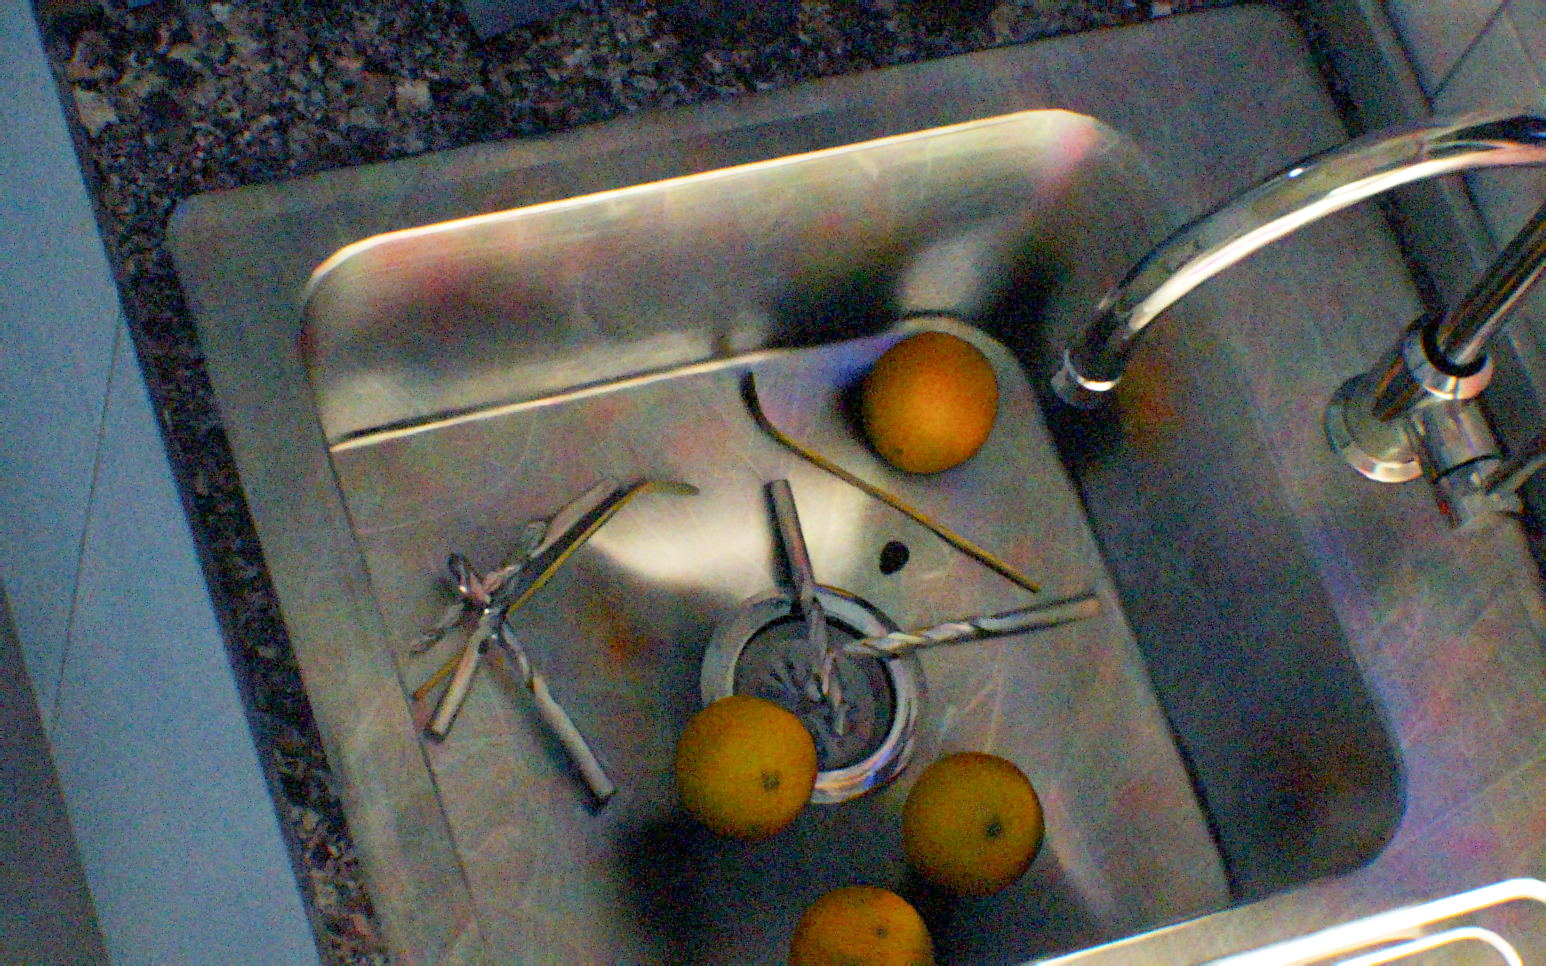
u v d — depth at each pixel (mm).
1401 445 1552
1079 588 1715
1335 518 1562
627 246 1587
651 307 1646
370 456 1655
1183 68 1645
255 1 1544
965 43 1625
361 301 1544
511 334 1621
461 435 1671
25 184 1830
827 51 1605
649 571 1664
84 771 2054
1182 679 1674
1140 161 1621
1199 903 1659
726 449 1701
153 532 1701
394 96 1541
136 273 1475
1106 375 1368
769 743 1565
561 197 1537
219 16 1537
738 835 1583
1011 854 1582
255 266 1487
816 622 1661
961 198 1660
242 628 1420
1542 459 1464
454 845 1403
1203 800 1676
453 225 1520
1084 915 1643
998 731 1672
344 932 1377
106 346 1714
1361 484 1572
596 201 1543
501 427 1677
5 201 1898
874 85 1598
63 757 2118
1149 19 1651
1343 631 1542
